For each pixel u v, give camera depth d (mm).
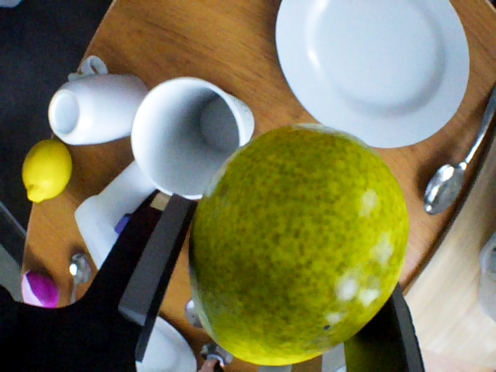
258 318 53
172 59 285
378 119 246
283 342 55
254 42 263
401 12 213
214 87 177
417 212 276
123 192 302
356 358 72
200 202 66
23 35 1109
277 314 51
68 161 323
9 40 1137
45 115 1214
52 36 1079
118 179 306
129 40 287
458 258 268
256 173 53
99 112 231
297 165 50
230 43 268
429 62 222
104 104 235
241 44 266
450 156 250
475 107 226
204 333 390
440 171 250
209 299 62
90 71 262
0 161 1397
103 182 350
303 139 53
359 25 229
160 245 59
